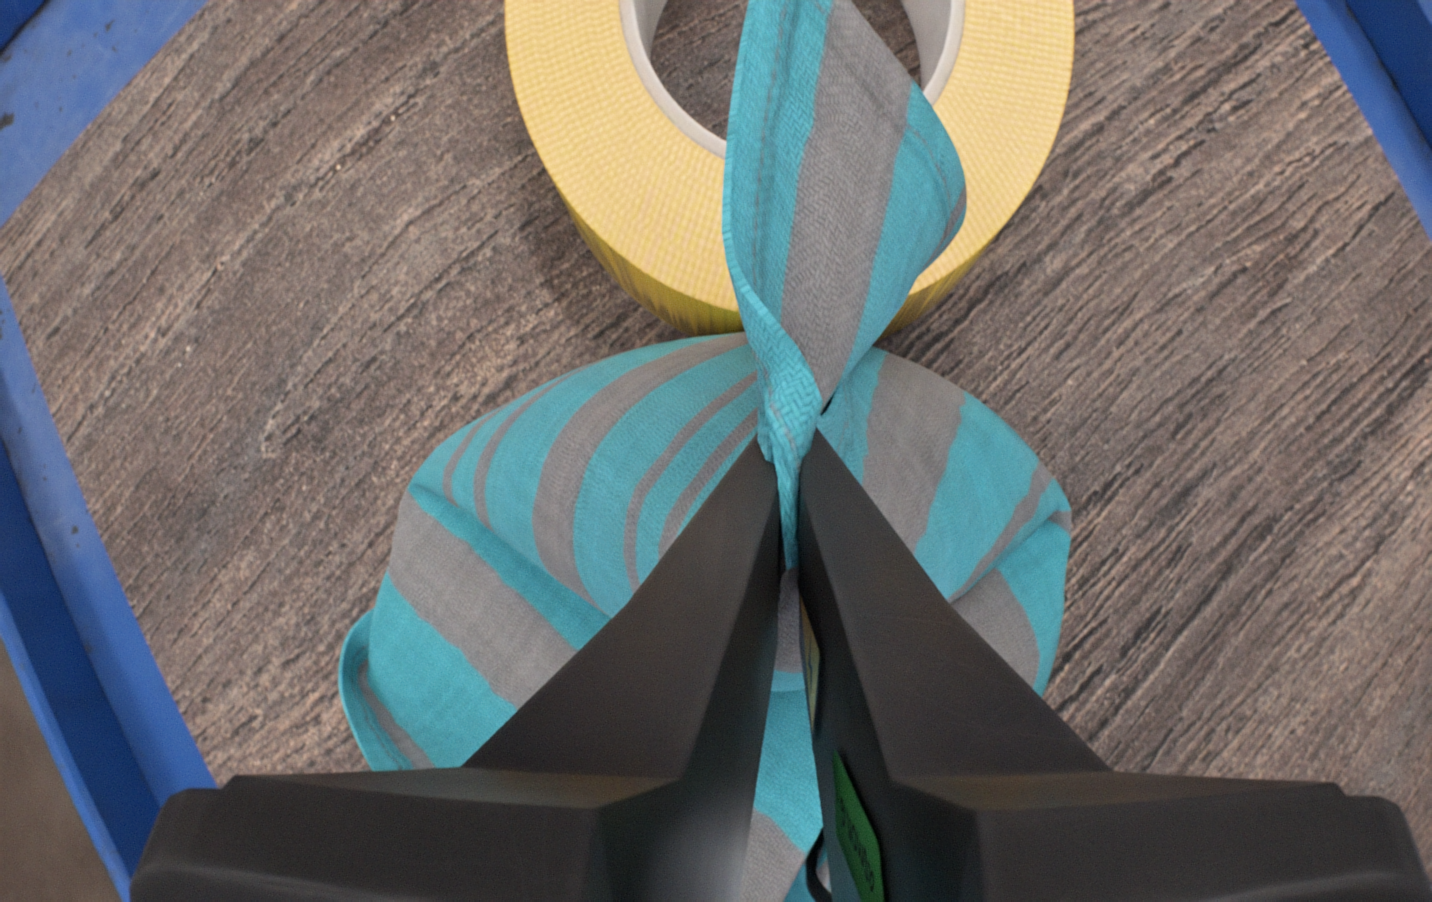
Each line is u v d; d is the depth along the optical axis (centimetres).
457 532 27.4
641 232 23.6
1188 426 27.9
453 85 28.9
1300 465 27.8
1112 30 28.6
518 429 23.4
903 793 6.9
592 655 8.6
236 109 29.0
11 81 29.6
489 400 28.3
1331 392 27.9
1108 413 28.0
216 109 29.0
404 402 28.3
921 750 7.5
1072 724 27.5
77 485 28.7
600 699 8.1
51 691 25.4
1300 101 28.4
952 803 5.6
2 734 109.7
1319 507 27.7
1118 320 28.1
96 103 29.4
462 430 26.0
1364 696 27.3
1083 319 28.1
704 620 9.0
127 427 28.5
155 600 28.1
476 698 26.4
